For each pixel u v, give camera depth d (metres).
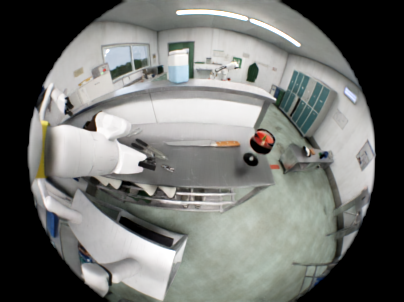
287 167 1.468
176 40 2.231
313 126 1.871
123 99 0.444
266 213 1.175
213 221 1.138
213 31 1.934
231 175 0.396
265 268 0.650
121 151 0.155
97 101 0.399
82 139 0.071
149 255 0.305
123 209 1.102
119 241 0.311
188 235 1.017
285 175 1.557
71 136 0.052
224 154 0.458
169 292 0.443
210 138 0.515
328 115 1.333
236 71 3.299
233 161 0.437
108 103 0.439
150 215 1.121
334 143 1.256
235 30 1.731
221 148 0.478
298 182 1.458
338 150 1.112
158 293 0.152
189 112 0.553
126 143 0.475
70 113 0.236
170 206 1.221
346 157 0.807
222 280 0.620
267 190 1.394
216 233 1.043
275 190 1.388
